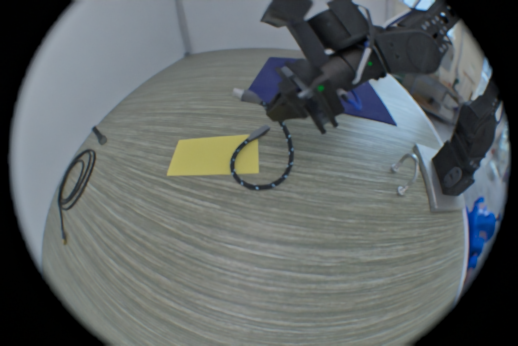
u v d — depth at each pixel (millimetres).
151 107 402
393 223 168
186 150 276
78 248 129
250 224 192
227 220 197
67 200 189
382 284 114
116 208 201
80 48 177
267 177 235
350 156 251
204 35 727
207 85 447
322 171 236
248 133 295
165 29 559
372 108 341
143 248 164
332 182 223
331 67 151
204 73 526
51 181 193
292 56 622
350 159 247
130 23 336
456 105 1582
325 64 154
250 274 151
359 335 64
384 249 147
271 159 255
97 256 134
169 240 176
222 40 750
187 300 123
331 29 120
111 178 243
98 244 150
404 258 128
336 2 89
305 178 231
